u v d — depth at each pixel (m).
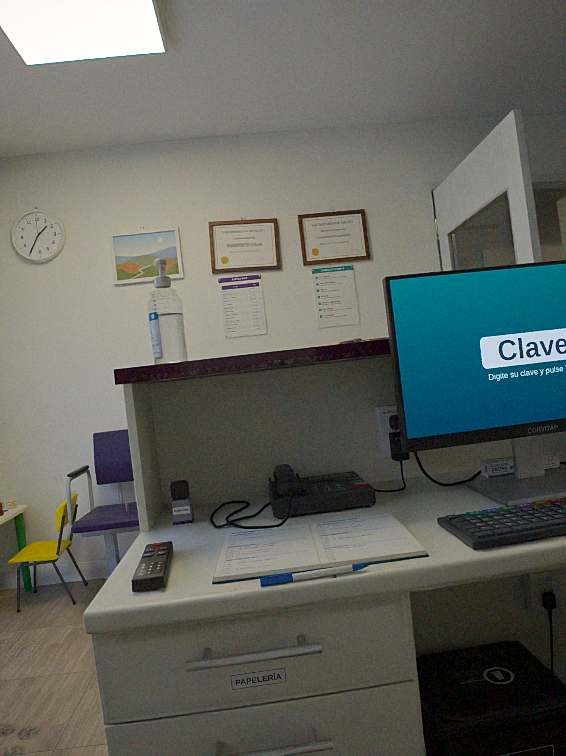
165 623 0.651
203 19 2.020
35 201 2.955
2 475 2.931
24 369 2.945
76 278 2.969
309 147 3.069
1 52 2.048
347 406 1.214
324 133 3.076
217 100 2.640
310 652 0.640
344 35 2.221
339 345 1.012
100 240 2.980
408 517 0.903
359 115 2.970
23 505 2.882
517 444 1.021
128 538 2.979
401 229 3.105
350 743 0.681
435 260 3.105
